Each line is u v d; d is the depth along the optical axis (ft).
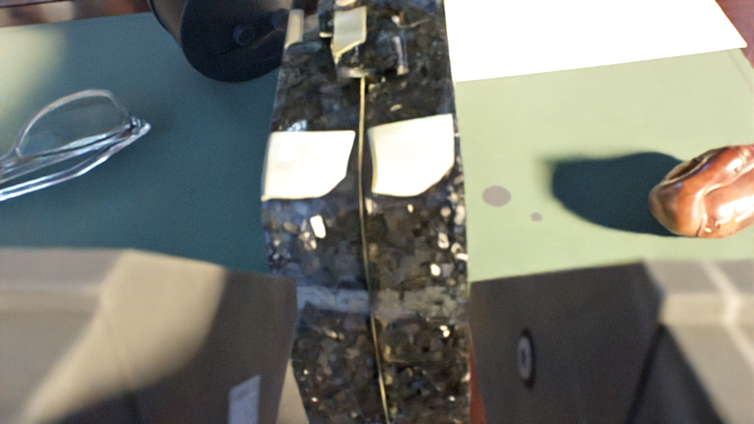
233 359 0.260
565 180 0.932
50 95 1.206
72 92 1.205
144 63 1.241
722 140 0.949
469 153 0.988
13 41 1.345
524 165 0.959
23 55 1.306
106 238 0.956
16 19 1.407
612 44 1.119
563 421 0.211
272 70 1.174
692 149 0.944
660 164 0.932
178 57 1.241
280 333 0.379
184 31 0.979
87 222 0.982
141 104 1.158
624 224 0.869
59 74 1.248
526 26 1.180
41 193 1.035
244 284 0.279
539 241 0.867
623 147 0.961
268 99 1.127
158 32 1.307
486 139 1.004
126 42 1.296
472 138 1.009
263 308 0.324
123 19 1.354
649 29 1.133
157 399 0.172
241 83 1.166
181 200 0.990
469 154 0.987
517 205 0.911
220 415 0.240
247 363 0.287
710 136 0.956
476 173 0.960
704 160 0.776
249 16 1.038
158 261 0.172
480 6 1.236
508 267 0.845
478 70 1.111
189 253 0.920
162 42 1.281
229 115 1.111
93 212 0.994
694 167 0.814
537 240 0.868
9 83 1.247
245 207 0.966
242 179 1.005
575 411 0.198
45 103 1.192
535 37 1.155
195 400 0.207
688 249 0.833
